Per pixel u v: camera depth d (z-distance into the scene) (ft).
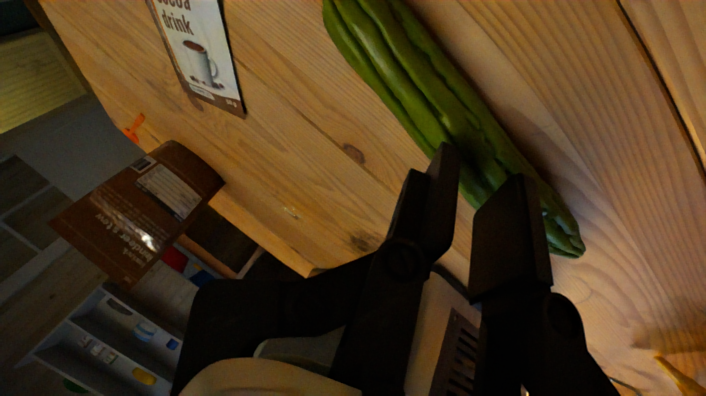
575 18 0.230
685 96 0.223
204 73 0.567
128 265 0.824
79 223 0.821
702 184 0.269
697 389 0.493
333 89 0.468
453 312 0.722
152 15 0.515
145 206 0.878
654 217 0.334
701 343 0.473
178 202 0.960
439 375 0.610
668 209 0.315
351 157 0.595
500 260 0.212
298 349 0.935
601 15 0.217
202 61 0.538
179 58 0.562
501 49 0.290
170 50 0.567
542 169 0.381
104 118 6.070
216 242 7.037
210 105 0.711
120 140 6.153
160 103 0.875
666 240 0.349
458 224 0.588
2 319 3.968
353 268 0.178
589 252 0.451
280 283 0.169
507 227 0.221
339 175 0.666
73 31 0.791
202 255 5.231
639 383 0.775
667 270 0.386
